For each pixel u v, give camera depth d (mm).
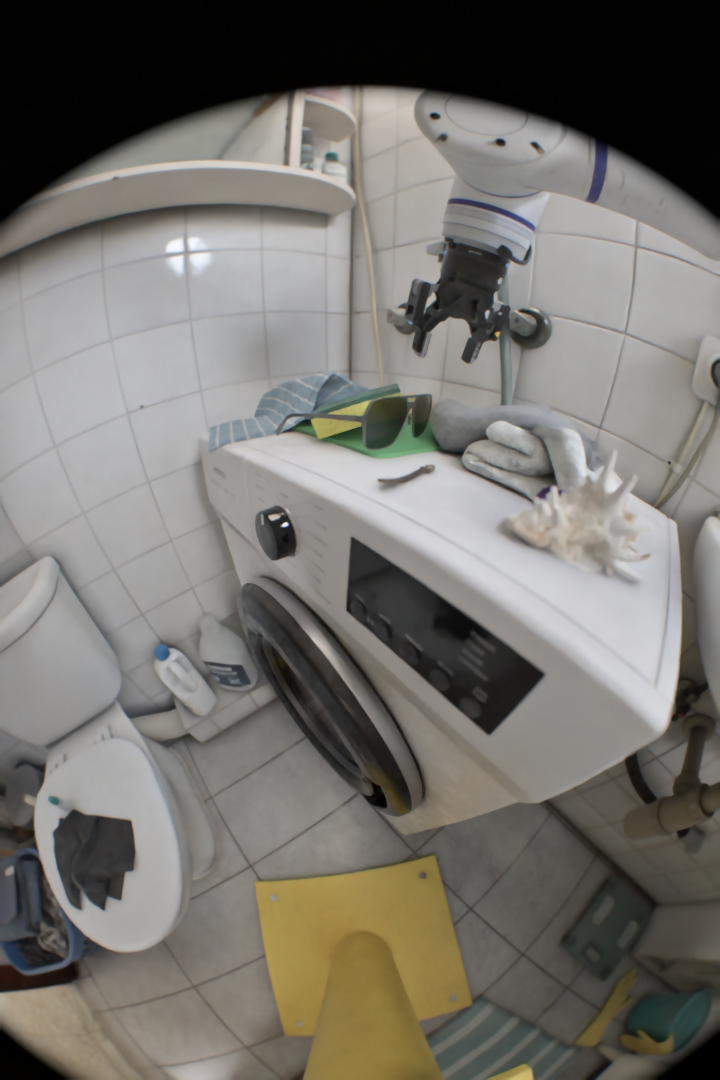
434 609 172
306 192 154
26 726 375
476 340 275
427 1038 292
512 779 181
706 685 268
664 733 385
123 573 558
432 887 622
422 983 426
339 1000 223
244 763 864
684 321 100
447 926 541
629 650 113
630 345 184
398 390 245
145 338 294
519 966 428
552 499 143
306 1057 241
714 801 173
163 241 162
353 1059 90
